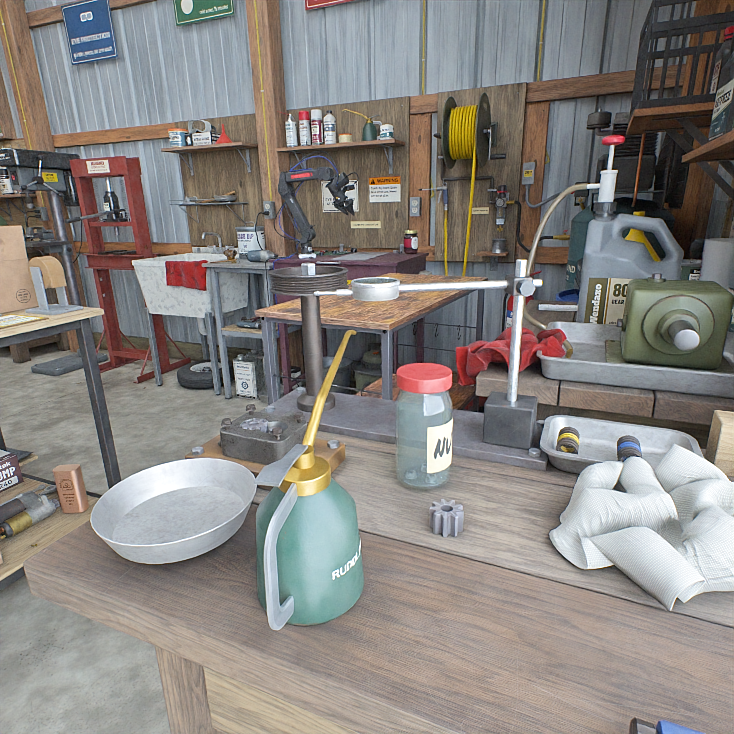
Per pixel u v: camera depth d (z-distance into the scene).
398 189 2.943
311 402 0.751
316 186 3.146
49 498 1.746
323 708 0.351
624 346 0.913
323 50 2.955
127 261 3.515
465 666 0.349
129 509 0.512
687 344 0.766
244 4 3.048
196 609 0.404
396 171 2.917
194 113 3.409
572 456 0.568
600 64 2.430
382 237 3.069
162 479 0.544
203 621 0.392
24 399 3.296
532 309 1.484
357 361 3.435
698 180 2.375
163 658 0.560
